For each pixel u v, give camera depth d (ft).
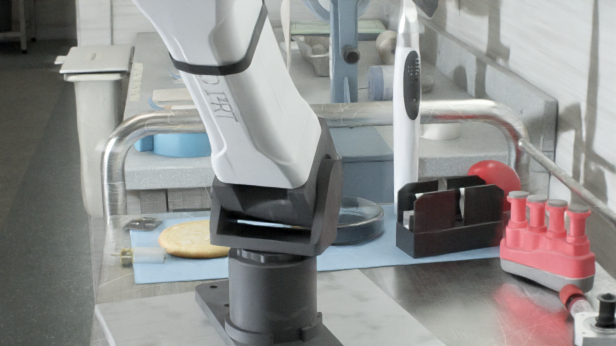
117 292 2.991
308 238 2.535
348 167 4.002
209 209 7.518
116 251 3.304
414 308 2.875
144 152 4.156
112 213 3.656
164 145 4.089
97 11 7.006
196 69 2.106
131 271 3.144
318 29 6.590
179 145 4.067
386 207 3.691
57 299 10.290
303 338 2.525
